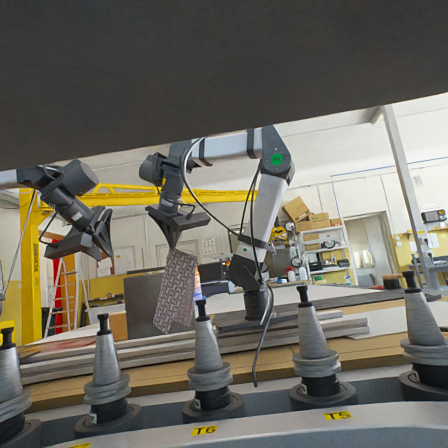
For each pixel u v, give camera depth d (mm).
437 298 976
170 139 213
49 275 7620
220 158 786
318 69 162
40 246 7768
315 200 7039
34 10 111
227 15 122
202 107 181
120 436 302
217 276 4724
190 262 845
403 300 1054
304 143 5707
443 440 254
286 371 480
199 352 351
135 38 126
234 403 343
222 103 180
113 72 143
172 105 175
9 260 5136
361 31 141
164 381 501
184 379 496
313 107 199
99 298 7031
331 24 134
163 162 833
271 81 166
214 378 336
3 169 224
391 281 1637
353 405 317
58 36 121
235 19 124
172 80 154
